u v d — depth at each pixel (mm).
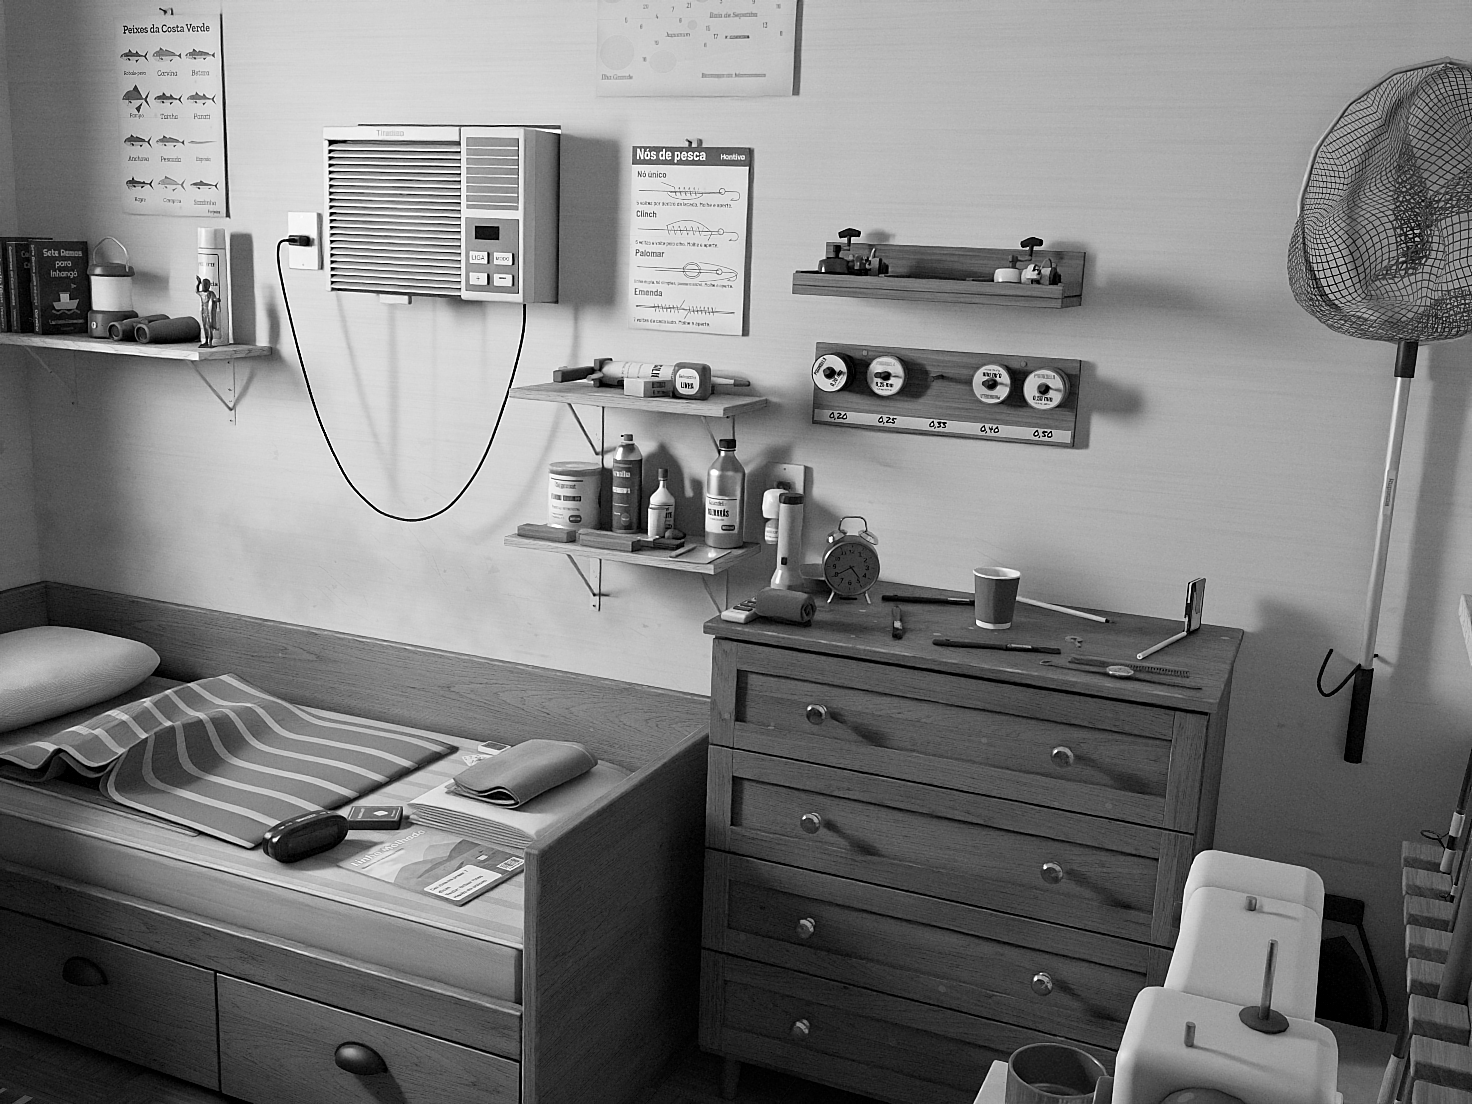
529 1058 2179
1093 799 2127
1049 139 2407
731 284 2675
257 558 3264
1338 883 2433
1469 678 2295
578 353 2839
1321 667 2341
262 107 3038
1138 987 2159
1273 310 2315
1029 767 2167
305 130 3005
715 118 2637
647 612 2880
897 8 2470
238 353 3049
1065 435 2469
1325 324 2125
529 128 2681
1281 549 2375
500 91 2805
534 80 2771
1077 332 2445
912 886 2271
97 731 2715
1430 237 2080
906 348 2556
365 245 2856
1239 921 1033
